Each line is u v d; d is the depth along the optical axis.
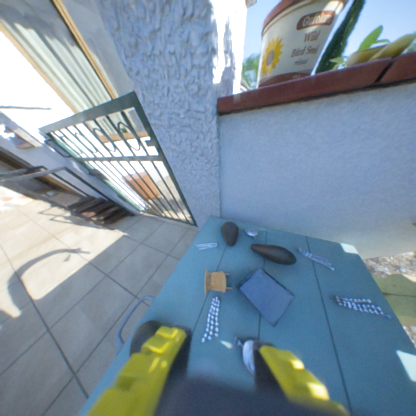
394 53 0.126
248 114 0.209
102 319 0.583
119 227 1.172
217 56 0.167
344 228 0.355
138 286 0.692
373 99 0.150
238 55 0.228
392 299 0.263
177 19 0.148
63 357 0.493
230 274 0.296
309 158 0.233
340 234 0.385
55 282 0.770
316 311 0.224
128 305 0.620
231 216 0.553
